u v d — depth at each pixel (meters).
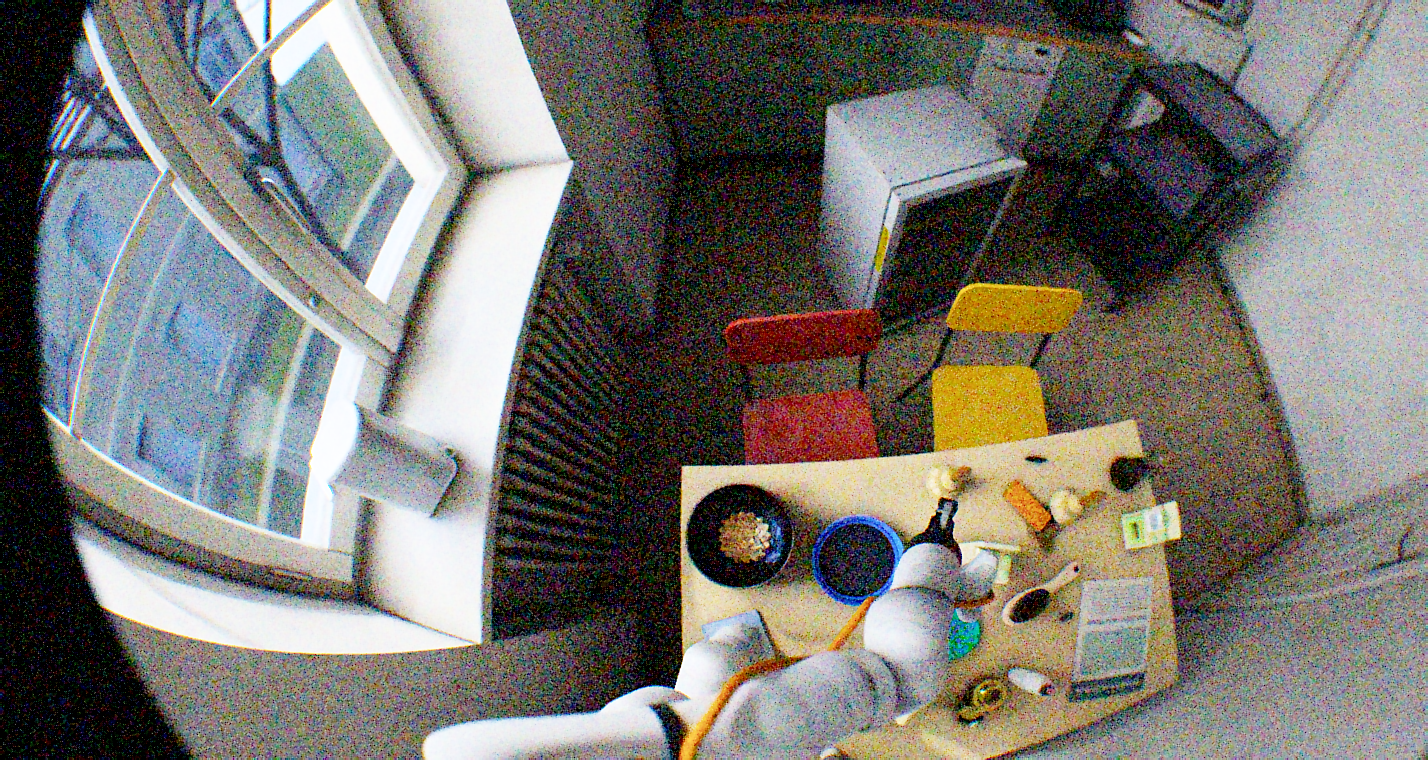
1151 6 1.738
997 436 1.242
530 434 0.929
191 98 0.184
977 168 1.260
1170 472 1.566
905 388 1.797
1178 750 0.363
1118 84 1.939
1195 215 1.359
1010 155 1.296
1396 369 0.883
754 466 0.912
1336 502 1.116
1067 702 0.616
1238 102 1.381
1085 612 0.722
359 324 0.612
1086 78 1.928
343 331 0.576
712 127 2.152
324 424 0.430
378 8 0.578
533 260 0.897
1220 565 1.301
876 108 1.395
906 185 1.221
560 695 0.671
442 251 0.907
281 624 0.198
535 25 0.818
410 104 0.738
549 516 0.950
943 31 1.758
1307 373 1.459
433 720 0.318
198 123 0.207
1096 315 1.998
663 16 1.667
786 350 1.131
